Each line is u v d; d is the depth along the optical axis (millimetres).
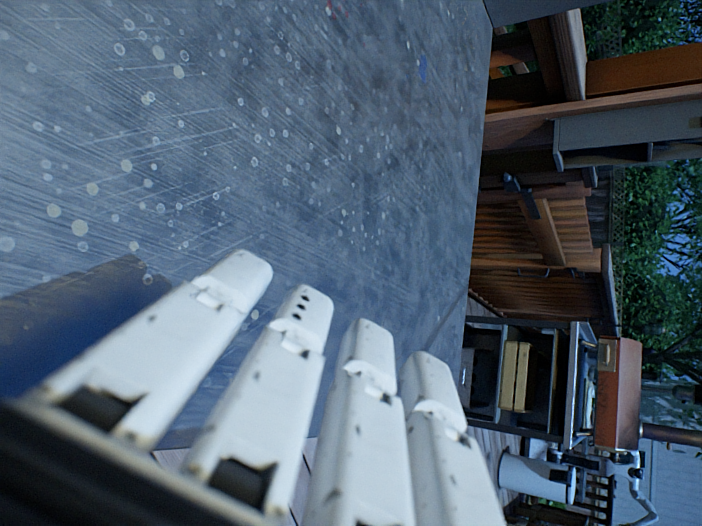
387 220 438
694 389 5305
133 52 213
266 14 289
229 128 266
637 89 941
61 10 184
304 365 89
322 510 62
